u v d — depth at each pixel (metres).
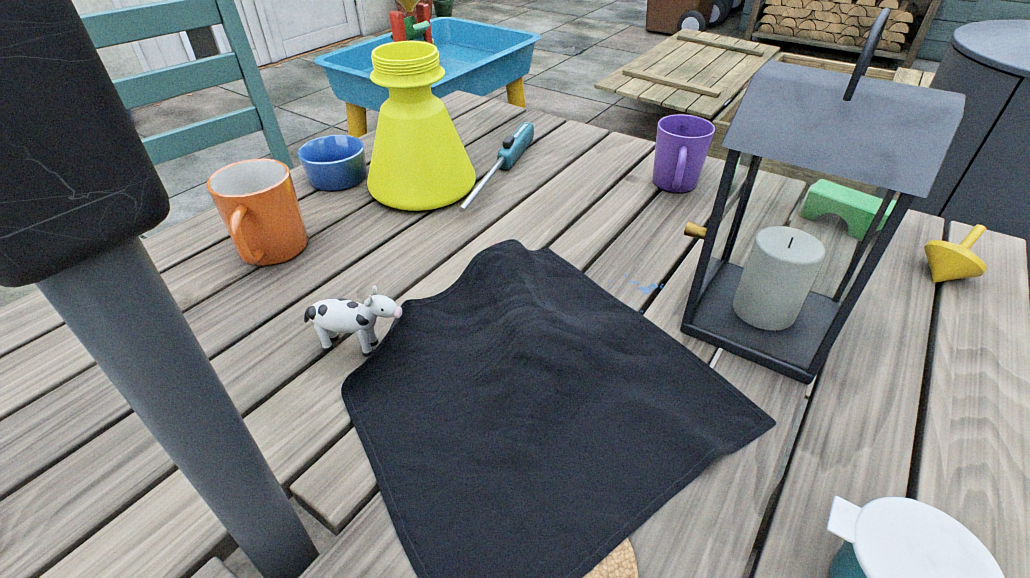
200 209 2.092
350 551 0.370
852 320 0.544
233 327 0.538
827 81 0.391
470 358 0.500
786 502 0.396
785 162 0.380
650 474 0.412
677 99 2.291
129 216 0.195
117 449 0.432
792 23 3.459
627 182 0.760
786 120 0.387
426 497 0.398
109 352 0.222
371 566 0.362
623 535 0.371
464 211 0.670
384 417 0.453
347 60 2.027
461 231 0.668
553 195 0.733
